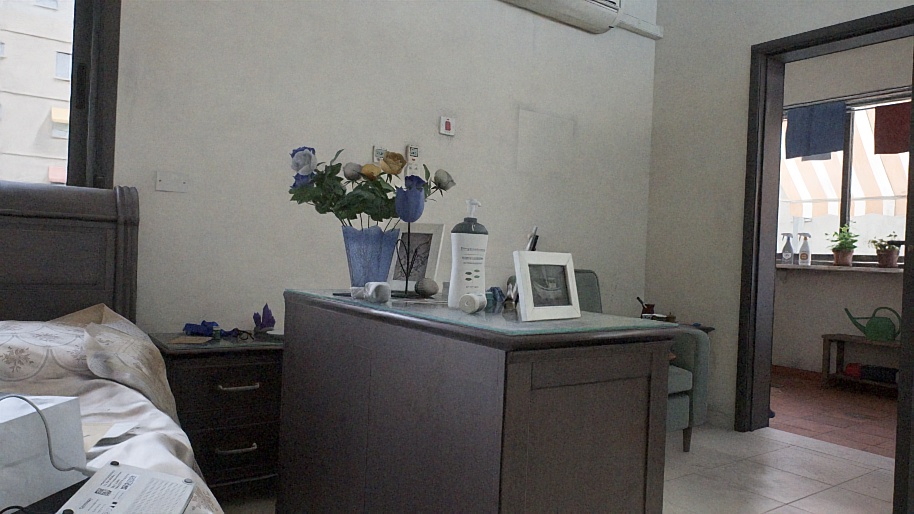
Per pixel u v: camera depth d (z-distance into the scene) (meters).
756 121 3.524
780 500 2.514
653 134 4.090
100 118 2.267
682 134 3.916
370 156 2.925
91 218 2.128
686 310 3.850
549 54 3.564
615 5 3.570
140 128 2.363
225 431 2.189
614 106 3.892
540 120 3.537
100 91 2.265
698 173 3.816
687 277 3.852
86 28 2.299
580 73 3.712
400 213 1.866
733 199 3.629
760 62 3.528
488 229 3.342
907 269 2.098
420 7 3.061
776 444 3.316
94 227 2.143
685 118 3.902
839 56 5.210
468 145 3.251
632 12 3.966
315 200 2.057
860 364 4.865
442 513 1.288
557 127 3.615
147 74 2.372
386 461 1.476
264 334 2.524
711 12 3.784
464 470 1.234
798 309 5.404
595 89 3.790
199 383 2.135
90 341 1.612
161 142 2.406
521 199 3.471
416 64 3.056
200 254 2.500
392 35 2.975
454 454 1.262
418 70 3.064
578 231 3.737
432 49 3.107
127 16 2.328
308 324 1.866
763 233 3.583
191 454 1.326
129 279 2.183
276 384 2.291
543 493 1.212
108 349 1.685
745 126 3.586
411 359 1.402
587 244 3.785
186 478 1.002
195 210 2.484
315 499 1.786
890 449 3.319
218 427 2.177
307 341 1.870
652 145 4.093
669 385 2.878
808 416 3.988
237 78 2.565
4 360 1.546
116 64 2.303
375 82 2.930
